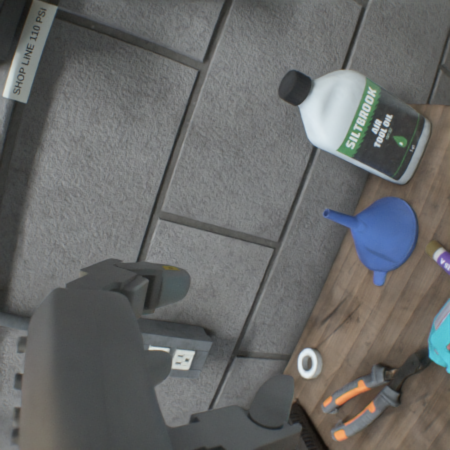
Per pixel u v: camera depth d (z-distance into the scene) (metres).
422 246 0.436
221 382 0.601
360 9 0.469
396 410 0.403
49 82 0.377
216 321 0.552
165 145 0.445
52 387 0.079
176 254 0.495
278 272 0.562
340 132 0.409
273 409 0.127
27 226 0.418
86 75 0.388
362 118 0.409
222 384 0.603
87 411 0.078
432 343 0.311
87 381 0.084
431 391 0.369
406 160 0.455
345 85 0.393
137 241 0.471
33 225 0.420
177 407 0.582
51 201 0.419
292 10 0.440
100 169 0.427
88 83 0.392
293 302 0.592
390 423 0.405
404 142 0.442
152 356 0.207
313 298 0.604
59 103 0.388
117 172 0.435
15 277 0.430
